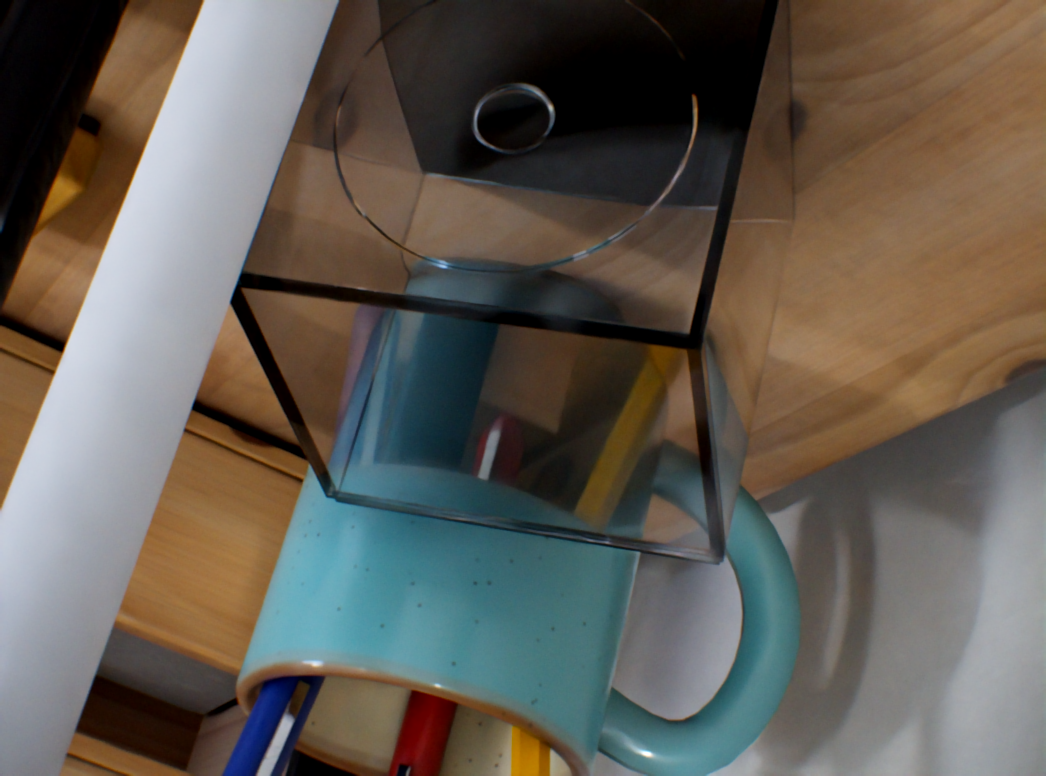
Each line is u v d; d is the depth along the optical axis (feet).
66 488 0.636
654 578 1.916
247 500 1.746
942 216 1.250
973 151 1.184
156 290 0.670
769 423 1.547
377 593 1.299
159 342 0.664
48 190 1.026
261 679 1.330
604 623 1.363
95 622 0.631
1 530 0.636
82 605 0.627
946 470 1.544
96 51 1.043
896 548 1.560
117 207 1.491
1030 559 1.401
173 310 0.670
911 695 1.459
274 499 1.759
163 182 0.690
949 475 1.537
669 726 1.403
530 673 1.297
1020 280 1.292
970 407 1.551
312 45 0.737
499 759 1.476
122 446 0.647
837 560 1.631
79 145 1.368
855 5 1.095
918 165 1.209
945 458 1.552
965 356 1.391
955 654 1.433
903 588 1.528
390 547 1.314
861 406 1.489
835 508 1.669
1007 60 1.105
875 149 1.206
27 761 0.604
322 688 1.476
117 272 0.675
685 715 1.748
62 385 0.658
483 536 1.317
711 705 1.417
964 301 1.330
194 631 1.686
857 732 1.501
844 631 1.577
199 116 0.702
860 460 1.666
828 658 1.581
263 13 0.723
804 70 1.155
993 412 1.520
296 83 0.728
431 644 1.279
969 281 1.307
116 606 0.643
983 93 1.135
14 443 1.662
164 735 2.481
